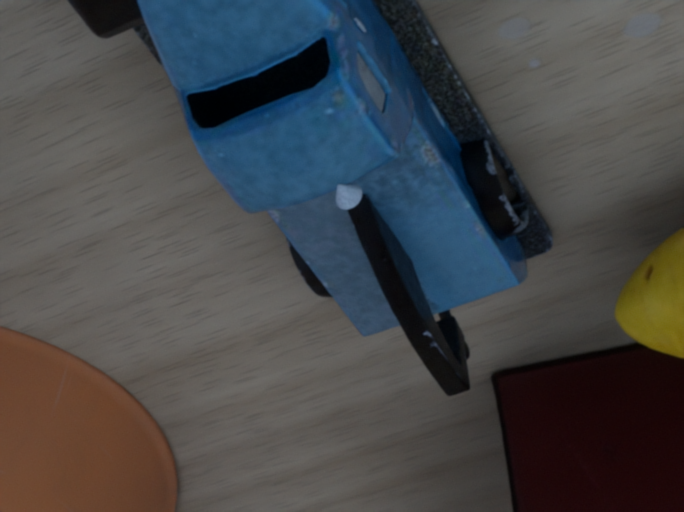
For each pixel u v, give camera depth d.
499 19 0.256
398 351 0.322
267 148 0.236
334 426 0.342
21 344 0.320
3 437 0.317
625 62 0.263
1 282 0.308
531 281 0.305
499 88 0.268
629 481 0.299
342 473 0.356
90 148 0.280
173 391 0.334
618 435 0.306
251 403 0.336
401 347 0.321
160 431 0.343
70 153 0.281
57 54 0.263
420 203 0.265
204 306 0.312
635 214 0.291
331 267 0.278
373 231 0.263
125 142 0.279
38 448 0.321
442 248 0.273
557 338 0.318
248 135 0.236
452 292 0.281
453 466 0.353
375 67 0.240
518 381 0.322
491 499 0.363
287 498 0.364
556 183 0.285
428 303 0.283
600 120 0.273
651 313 0.276
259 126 0.235
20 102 0.272
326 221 0.268
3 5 0.256
